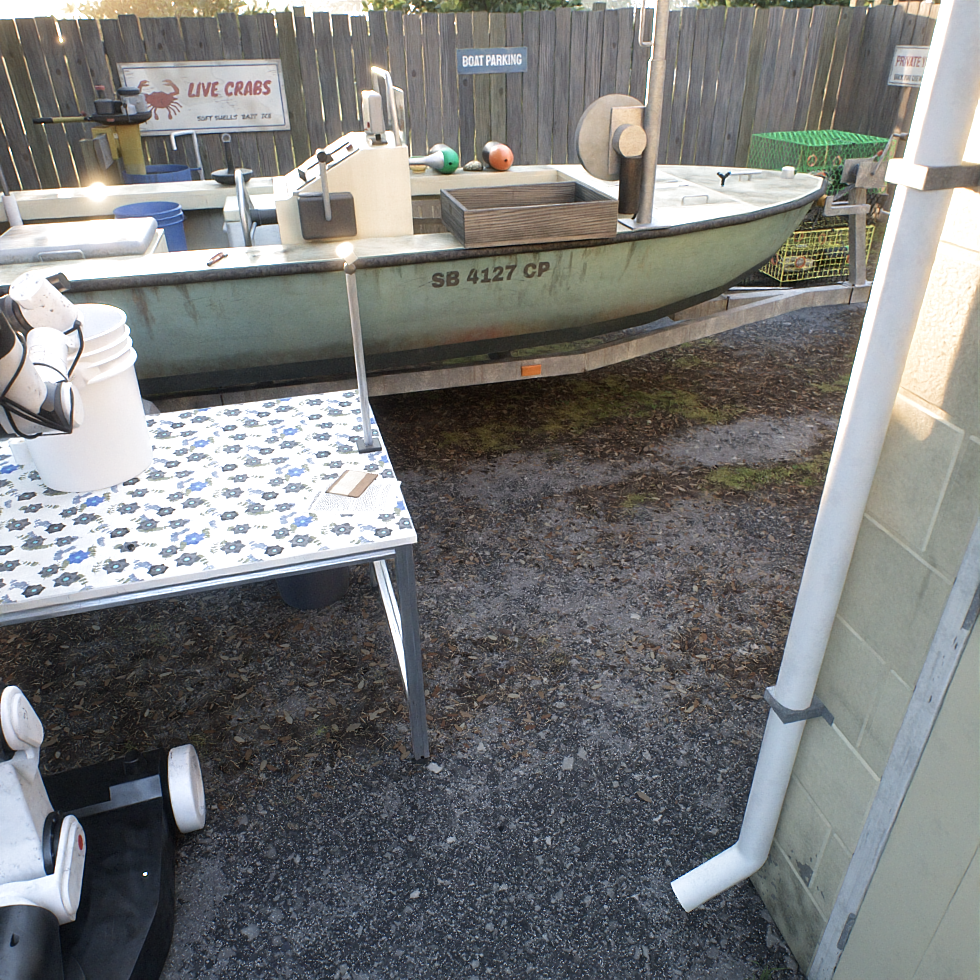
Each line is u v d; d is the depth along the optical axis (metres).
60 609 1.545
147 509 1.779
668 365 4.390
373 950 1.645
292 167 6.458
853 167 4.032
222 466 1.947
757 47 6.890
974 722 1.058
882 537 1.183
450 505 3.153
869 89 7.079
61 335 1.403
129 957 1.474
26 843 1.466
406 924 1.691
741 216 3.210
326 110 6.311
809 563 1.245
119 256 2.837
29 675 2.359
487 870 1.796
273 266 2.648
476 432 3.710
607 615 2.558
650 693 2.259
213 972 1.611
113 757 2.090
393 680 2.319
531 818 1.911
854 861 1.369
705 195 3.384
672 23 6.623
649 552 2.856
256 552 1.628
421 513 3.105
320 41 6.062
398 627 2.195
